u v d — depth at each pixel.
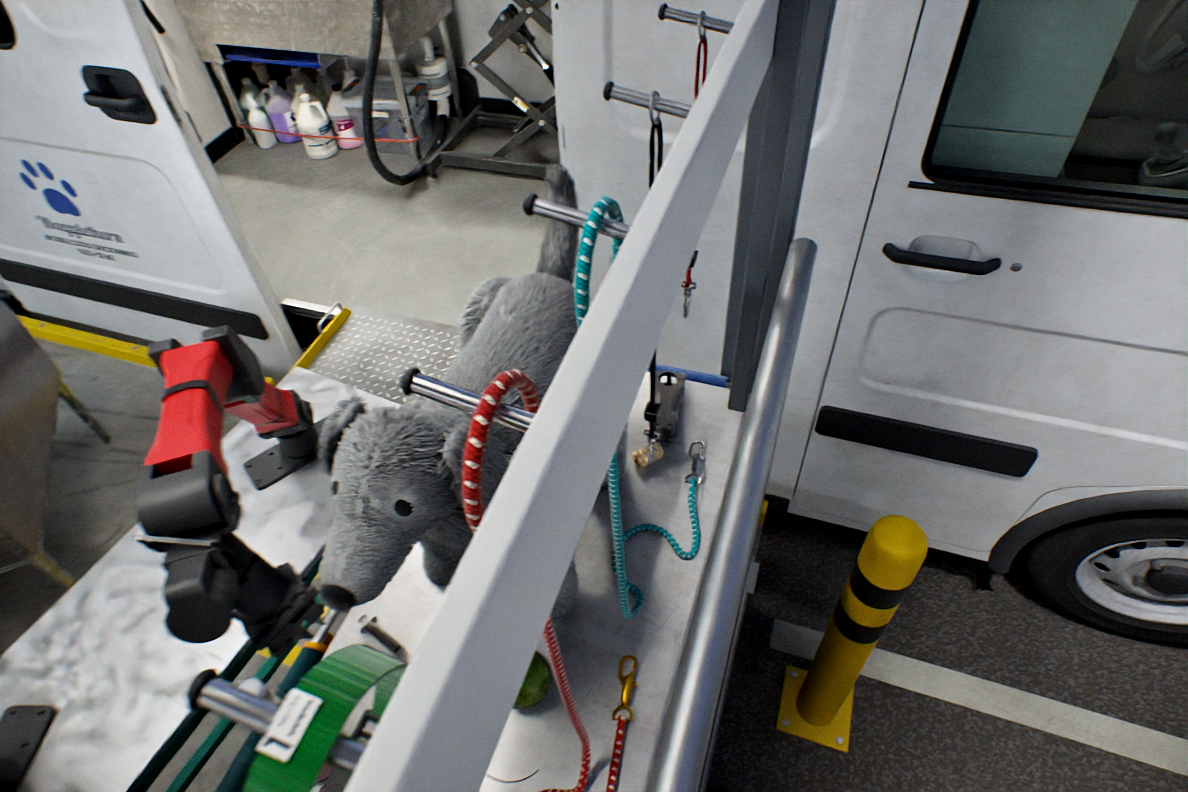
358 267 2.914
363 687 0.300
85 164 2.139
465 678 0.274
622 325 0.395
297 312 2.805
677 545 1.057
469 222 3.071
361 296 2.786
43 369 2.058
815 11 0.927
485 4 3.306
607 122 1.571
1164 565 1.989
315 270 2.922
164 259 2.355
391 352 2.548
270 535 1.165
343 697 0.292
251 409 0.998
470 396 0.400
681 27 1.408
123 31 1.732
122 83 1.869
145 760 0.942
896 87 1.331
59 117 2.015
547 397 0.349
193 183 2.018
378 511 0.635
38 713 0.985
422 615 1.022
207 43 3.269
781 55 0.796
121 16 1.707
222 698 0.291
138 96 1.832
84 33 1.782
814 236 1.595
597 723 0.906
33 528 1.745
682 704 0.658
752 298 1.050
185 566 0.682
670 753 0.631
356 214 3.179
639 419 1.238
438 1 3.196
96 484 2.248
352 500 0.639
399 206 3.196
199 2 3.125
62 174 2.215
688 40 1.418
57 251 2.555
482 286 1.003
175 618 0.668
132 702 0.995
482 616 0.278
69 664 1.040
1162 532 1.863
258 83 3.735
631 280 0.404
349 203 3.244
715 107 0.534
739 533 0.773
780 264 1.220
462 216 3.106
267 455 1.266
